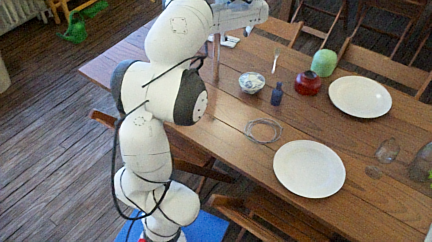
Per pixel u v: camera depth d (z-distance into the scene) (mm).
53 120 2625
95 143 2475
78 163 2370
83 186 2255
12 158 2413
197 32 723
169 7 740
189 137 1504
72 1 3637
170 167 841
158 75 716
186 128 1536
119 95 745
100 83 1738
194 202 909
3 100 2776
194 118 724
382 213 1258
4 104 2748
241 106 1610
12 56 3129
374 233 1212
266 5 1065
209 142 1484
